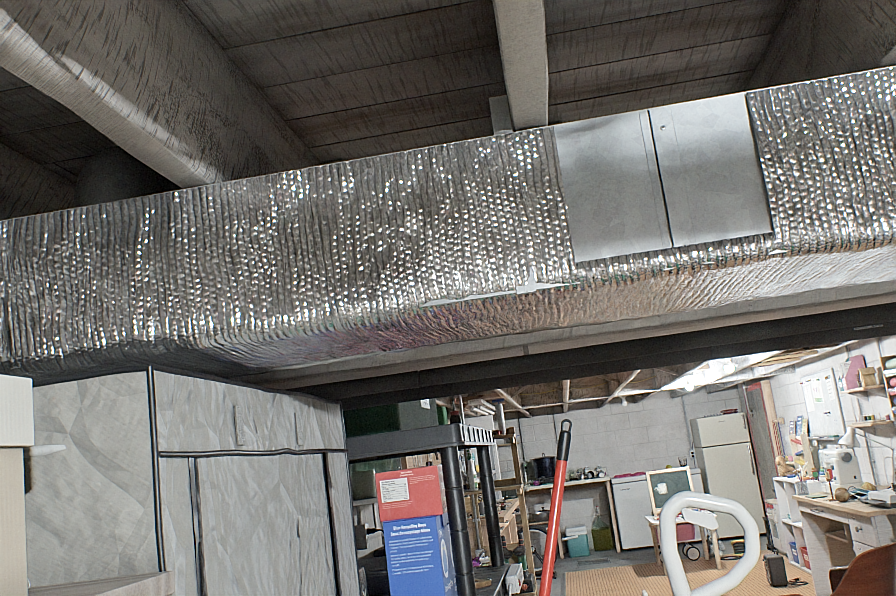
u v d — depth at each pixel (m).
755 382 9.504
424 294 1.050
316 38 1.241
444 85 1.453
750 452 9.650
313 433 1.604
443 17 1.229
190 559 1.023
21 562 0.756
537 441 10.703
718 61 1.500
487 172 1.061
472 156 1.069
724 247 1.005
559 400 8.114
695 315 1.773
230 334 1.077
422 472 1.948
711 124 1.041
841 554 6.011
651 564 8.547
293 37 1.230
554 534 1.809
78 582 0.930
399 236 1.066
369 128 1.594
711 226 1.020
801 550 7.161
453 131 1.660
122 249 1.109
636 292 1.120
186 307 1.086
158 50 1.013
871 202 0.992
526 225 1.047
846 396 6.579
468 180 1.061
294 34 1.223
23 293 1.118
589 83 1.521
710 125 1.041
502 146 1.067
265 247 1.089
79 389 1.001
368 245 1.069
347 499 1.775
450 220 1.056
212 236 1.099
